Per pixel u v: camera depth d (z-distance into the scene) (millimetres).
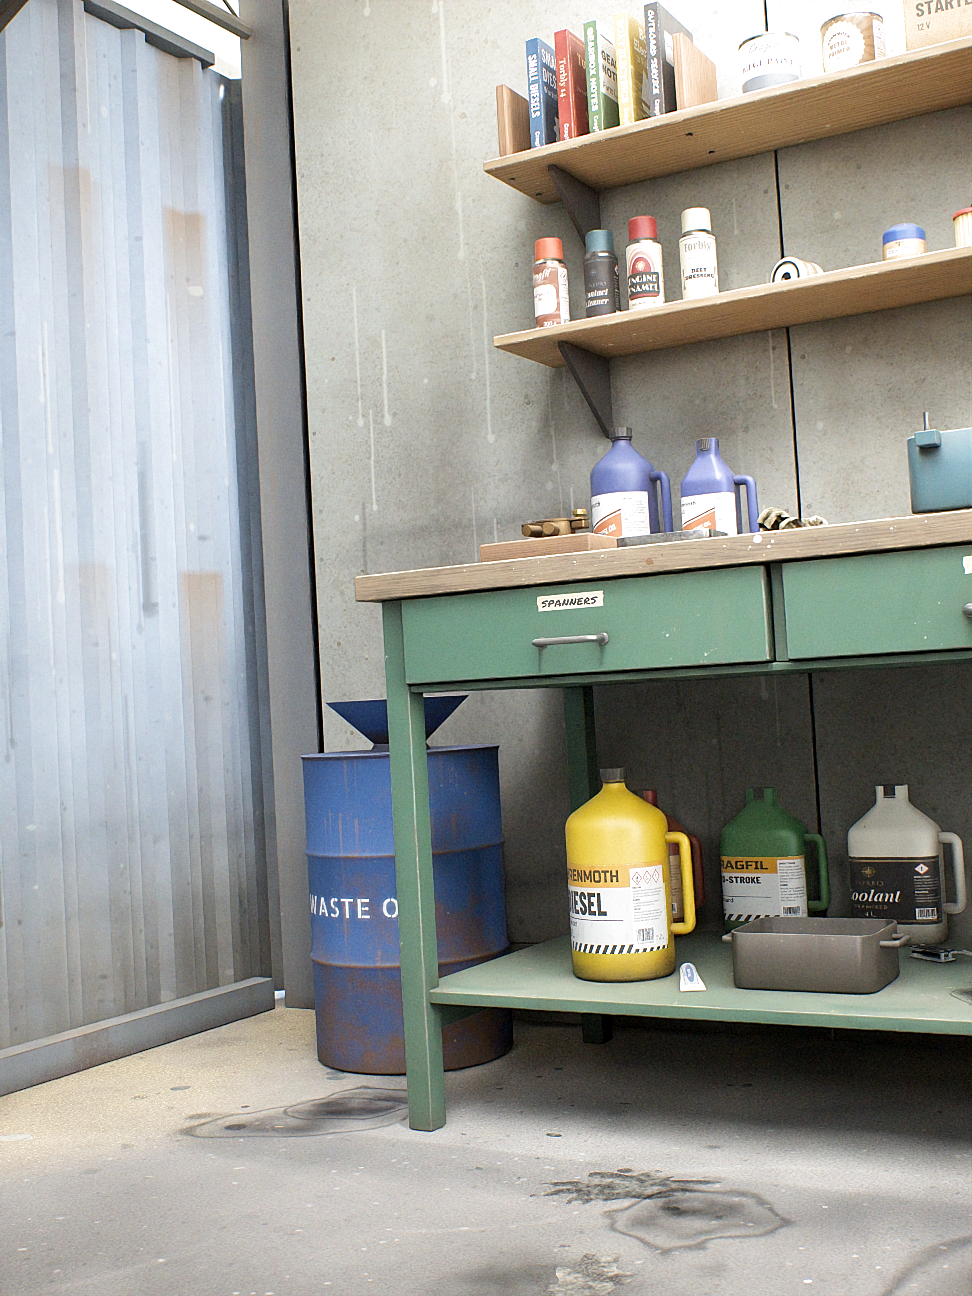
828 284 2502
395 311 3235
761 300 2584
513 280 3088
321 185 3339
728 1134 2229
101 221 3190
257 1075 2757
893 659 1974
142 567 3230
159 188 3359
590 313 2840
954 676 2631
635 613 2142
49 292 3043
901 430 2682
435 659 2311
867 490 2712
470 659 2279
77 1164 2249
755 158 2824
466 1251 1807
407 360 3218
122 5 3229
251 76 3462
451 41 3169
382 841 2712
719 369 2858
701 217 2740
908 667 2672
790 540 2013
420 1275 1738
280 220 3414
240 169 3600
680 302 2629
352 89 3299
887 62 2446
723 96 2858
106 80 3232
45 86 3067
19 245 2941
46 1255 1863
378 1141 2293
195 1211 2007
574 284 3016
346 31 3308
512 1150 2210
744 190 2835
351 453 3290
